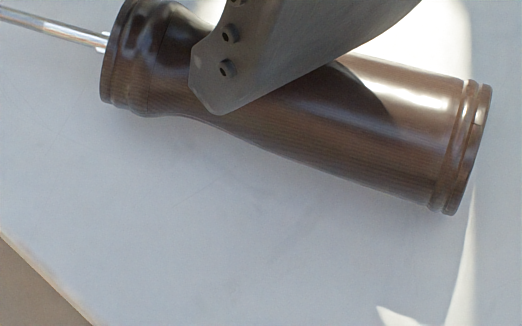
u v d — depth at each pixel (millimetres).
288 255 490
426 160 457
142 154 499
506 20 518
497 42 515
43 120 502
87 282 485
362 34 421
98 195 494
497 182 500
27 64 508
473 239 494
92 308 483
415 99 459
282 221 494
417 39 515
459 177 456
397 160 460
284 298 486
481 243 493
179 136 502
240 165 499
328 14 385
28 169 496
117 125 502
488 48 514
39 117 502
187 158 499
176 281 486
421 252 492
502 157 503
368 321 484
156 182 496
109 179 496
